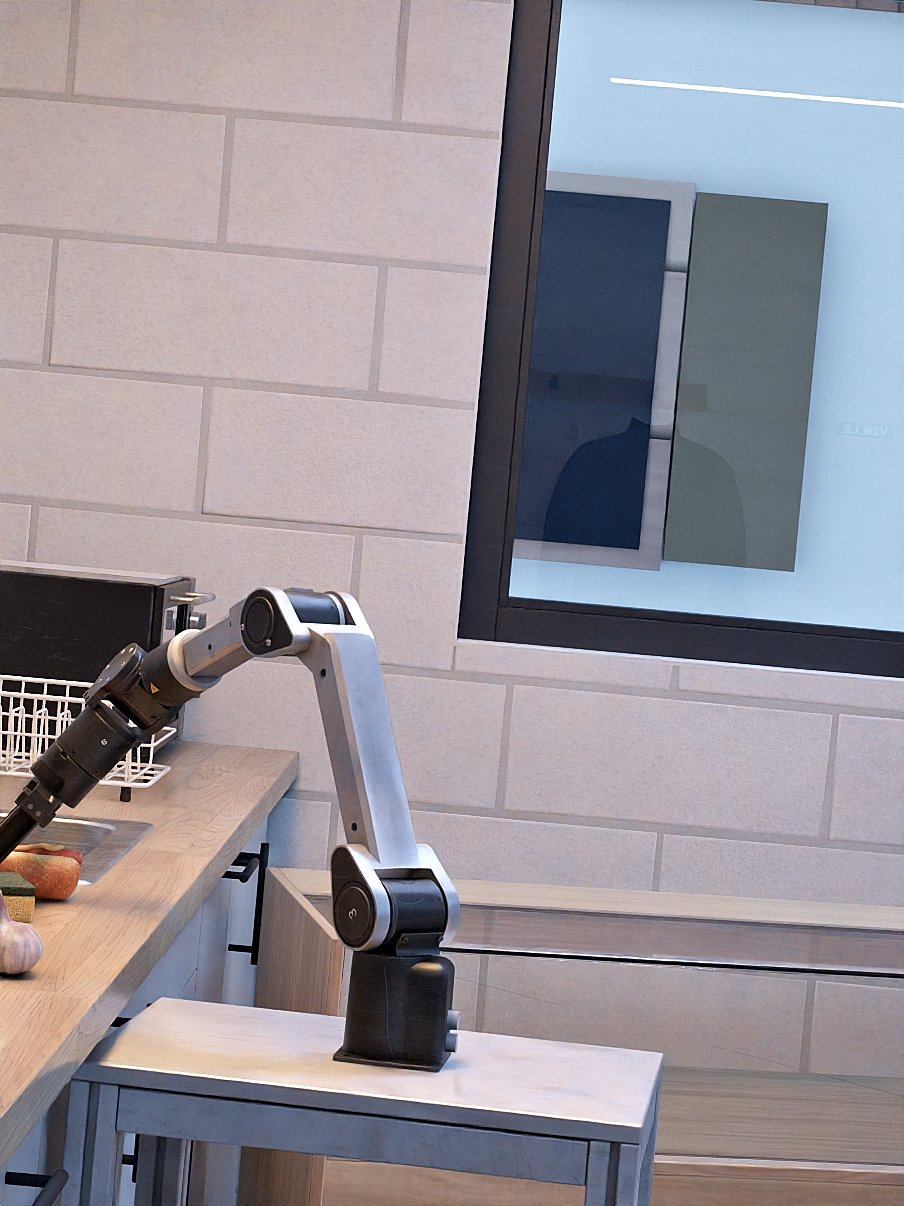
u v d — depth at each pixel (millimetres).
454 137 4546
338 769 2508
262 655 2567
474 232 4551
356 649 2536
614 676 4571
